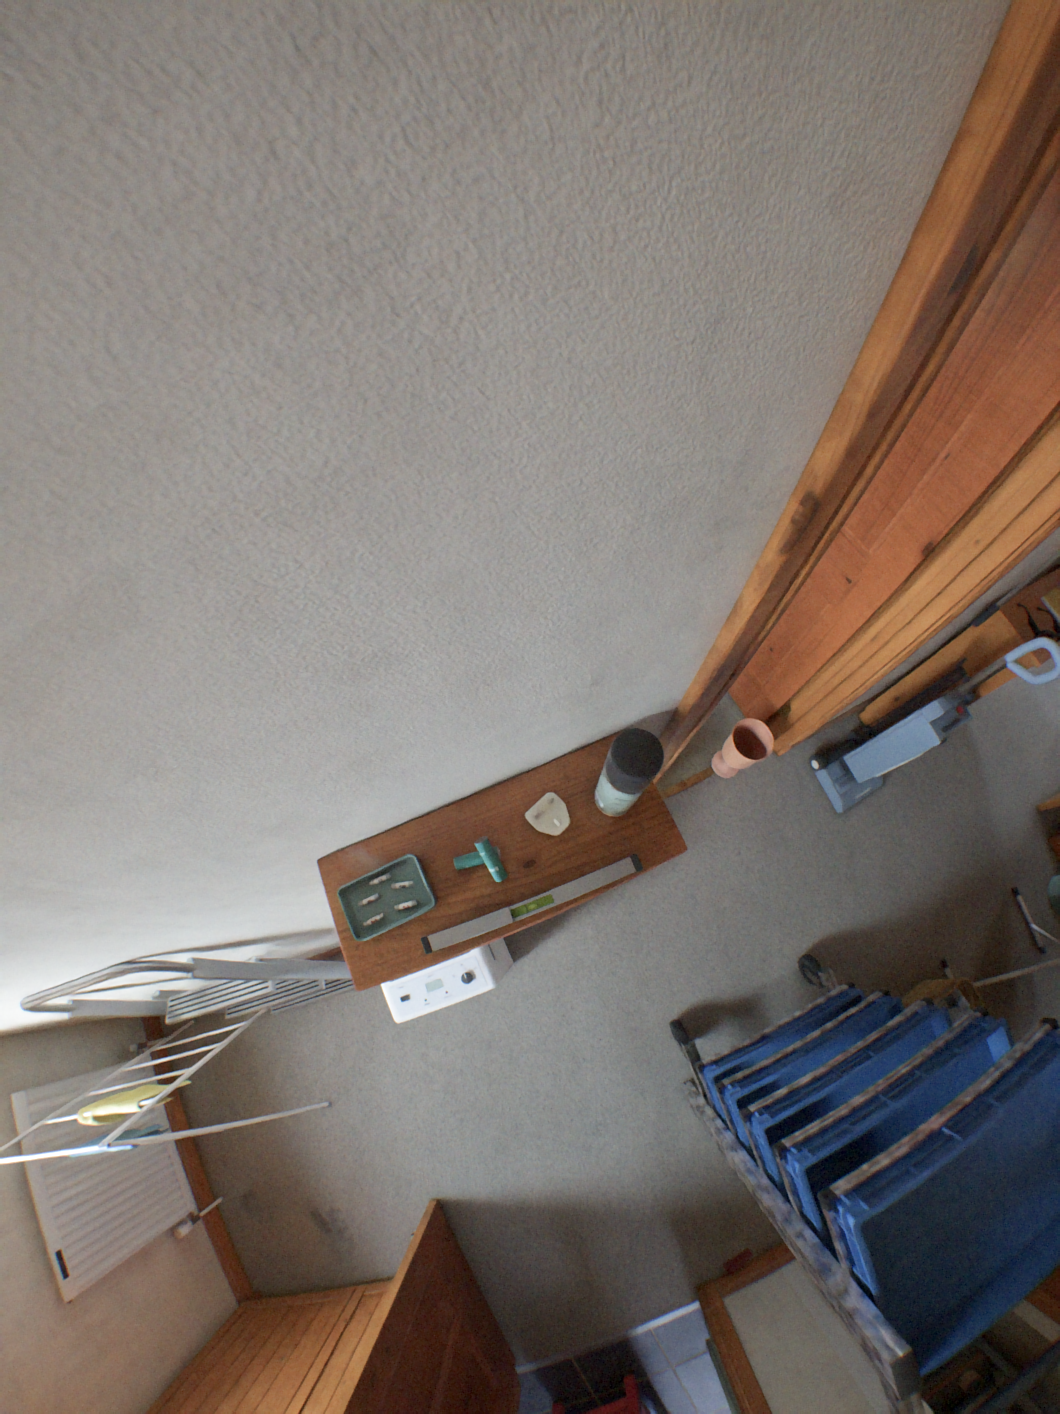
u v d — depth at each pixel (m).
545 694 0.348
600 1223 1.156
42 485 0.078
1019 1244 0.356
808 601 1.252
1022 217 0.075
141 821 0.244
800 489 0.222
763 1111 0.788
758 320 0.124
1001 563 0.663
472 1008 1.496
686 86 0.053
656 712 0.515
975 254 0.088
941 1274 0.366
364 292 0.082
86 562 0.103
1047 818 1.601
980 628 1.121
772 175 0.076
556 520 0.190
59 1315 0.454
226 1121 1.296
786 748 1.727
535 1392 0.853
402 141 0.054
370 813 0.416
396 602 0.194
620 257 0.094
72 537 0.095
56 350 0.057
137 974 0.667
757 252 0.099
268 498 0.123
